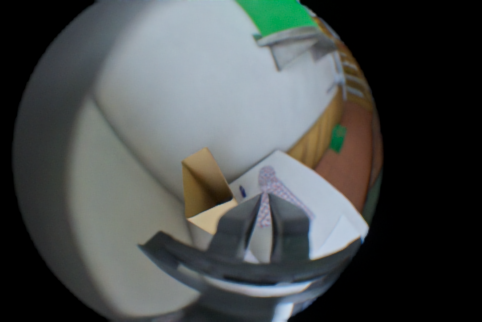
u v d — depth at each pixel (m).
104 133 0.252
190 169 0.341
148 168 0.411
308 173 0.297
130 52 0.209
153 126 0.347
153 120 0.338
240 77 0.333
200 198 0.299
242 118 0.413
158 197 0.363
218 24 0.209
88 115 0.200
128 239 0.151
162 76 0.281
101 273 0.053
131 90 0.274
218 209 0.161
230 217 0.065
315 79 0.391
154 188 0.375
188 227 0.414
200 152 0.315
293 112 0.468
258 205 0.094
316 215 0.183
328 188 0.200
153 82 0.283
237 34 0.239
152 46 0.220
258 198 0.096
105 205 0.154
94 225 0.106
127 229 0.167
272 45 0.253
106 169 0.206
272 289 0.097
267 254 0.200
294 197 0.276
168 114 0.343
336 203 0.144
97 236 0.098
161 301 0.075
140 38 0.190
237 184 0.464
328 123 0.670
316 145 0.716
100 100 0.251
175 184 0.477
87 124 0.189
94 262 0.059
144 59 0.237
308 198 0.240
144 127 0.340
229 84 0.340
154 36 0.201
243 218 0.060
